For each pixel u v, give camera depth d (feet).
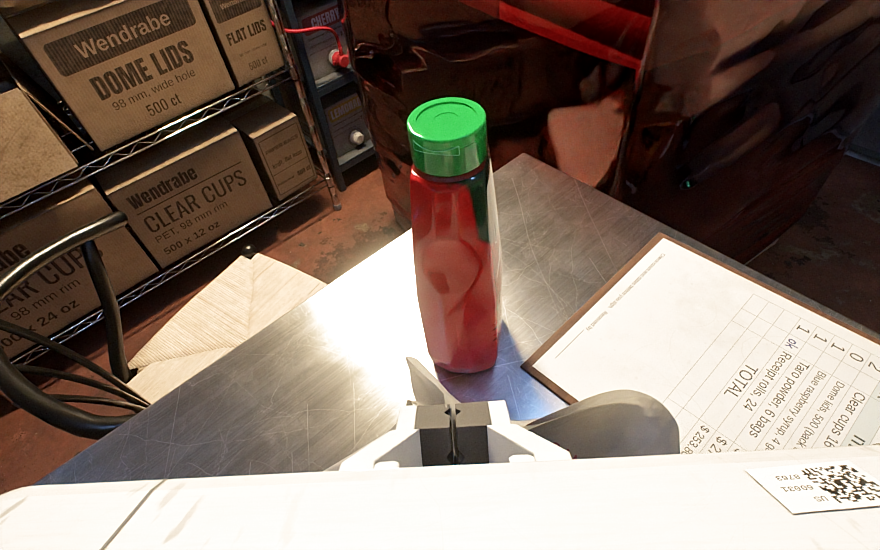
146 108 4.431
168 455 1.469
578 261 1.766
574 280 1.714
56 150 4.044
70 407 2.029
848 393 1.346
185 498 0.313
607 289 1.661
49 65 3.831
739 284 1.611
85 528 0.293
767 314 1.529
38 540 0.286
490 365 1.511
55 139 4.014
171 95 4.508
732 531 0.250
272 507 0.298
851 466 0.290
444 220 1.072
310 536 0.271
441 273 1.197
